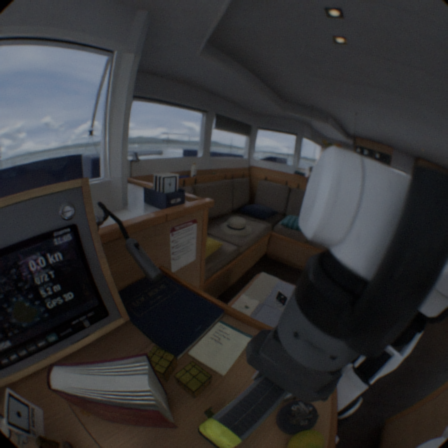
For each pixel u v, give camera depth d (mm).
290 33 661
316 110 2212
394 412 408
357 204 82
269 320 968
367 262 86
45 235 244
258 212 2274
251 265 1999
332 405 243
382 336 57
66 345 253
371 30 365
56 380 104
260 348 175
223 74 1179
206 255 1352
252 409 140
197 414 240
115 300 378
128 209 697
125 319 395
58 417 109
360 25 371
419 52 289
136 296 526
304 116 2224
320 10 382
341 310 91
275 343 152
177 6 365
